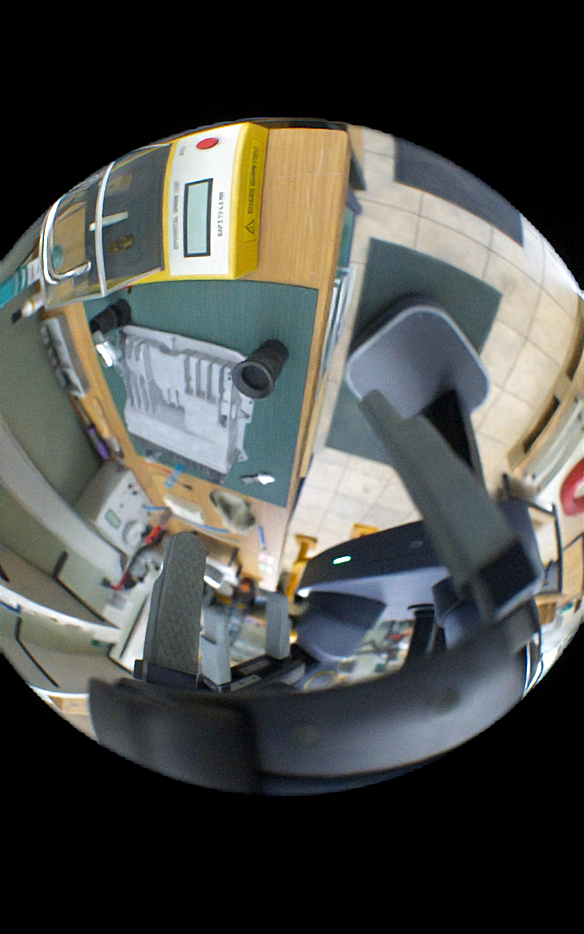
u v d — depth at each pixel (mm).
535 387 787
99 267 111
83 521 623
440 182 328
